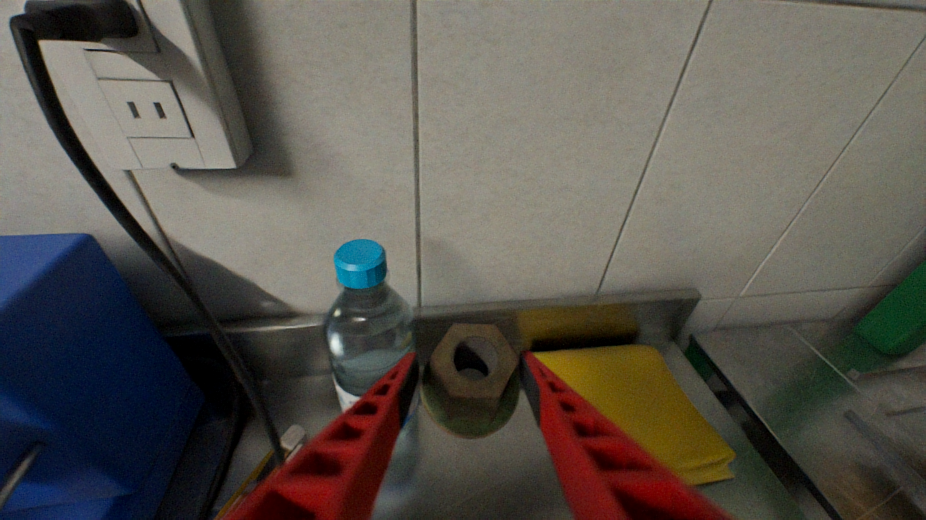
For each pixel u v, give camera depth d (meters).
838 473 0.338
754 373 0.421
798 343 0.463
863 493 0.325
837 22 0.269
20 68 0.211
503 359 0.150
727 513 0.315
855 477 0.336
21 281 0.202
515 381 0.172
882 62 0.295
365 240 0.229
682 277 0.421
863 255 0.451
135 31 0.178
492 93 0.261
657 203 0.348
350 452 0.088
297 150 0.264
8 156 0.237
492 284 0.379
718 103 0.294
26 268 0.210
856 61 0.291
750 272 0.436
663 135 0.304
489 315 0.378
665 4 0.244
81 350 0.228
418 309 0.370
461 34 0.236
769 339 0.465
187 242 0.295
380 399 0.116
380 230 0.317
